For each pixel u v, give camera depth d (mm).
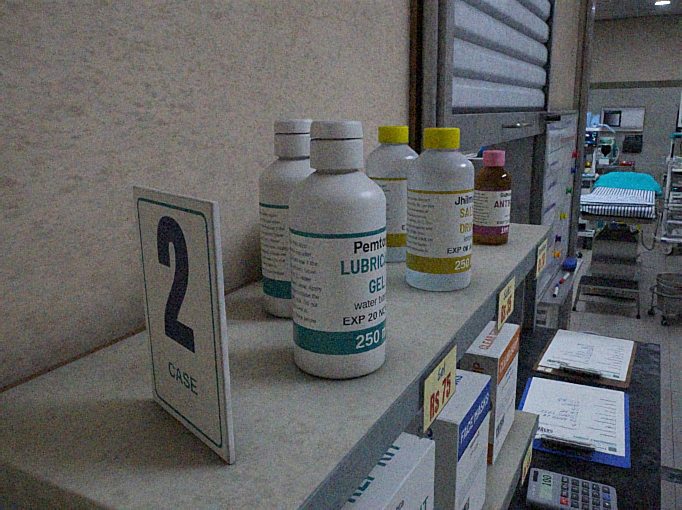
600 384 1445
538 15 1488
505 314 525
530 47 1388
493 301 485
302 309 329
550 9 1576
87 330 383
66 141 355
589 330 4356
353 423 285
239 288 516
